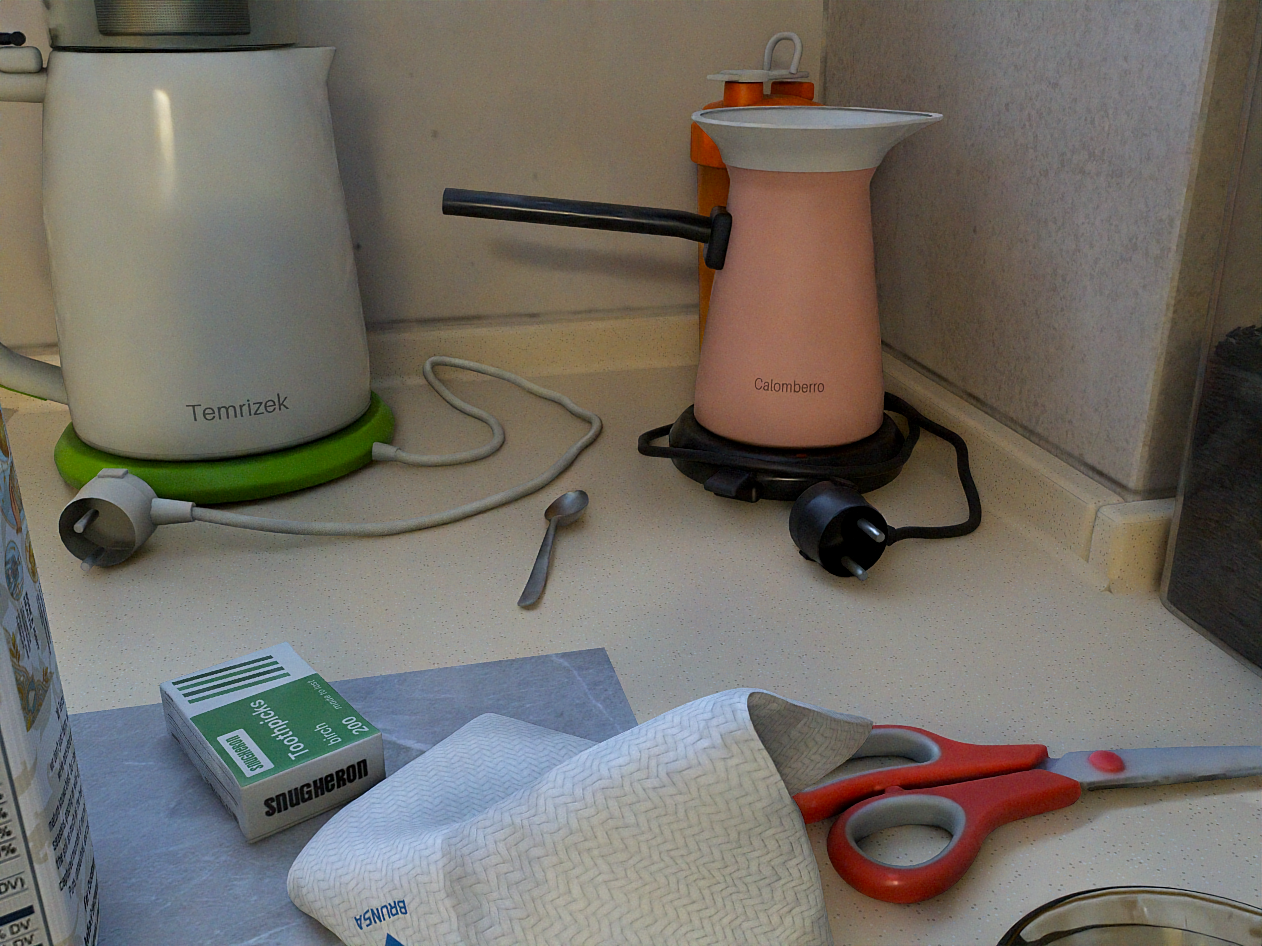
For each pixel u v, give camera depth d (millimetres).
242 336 593
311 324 617
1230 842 366
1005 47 602
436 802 346
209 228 572
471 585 529
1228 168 485
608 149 808
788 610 507
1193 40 471
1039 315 594
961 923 334
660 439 706
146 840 367
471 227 805
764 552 561
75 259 582
